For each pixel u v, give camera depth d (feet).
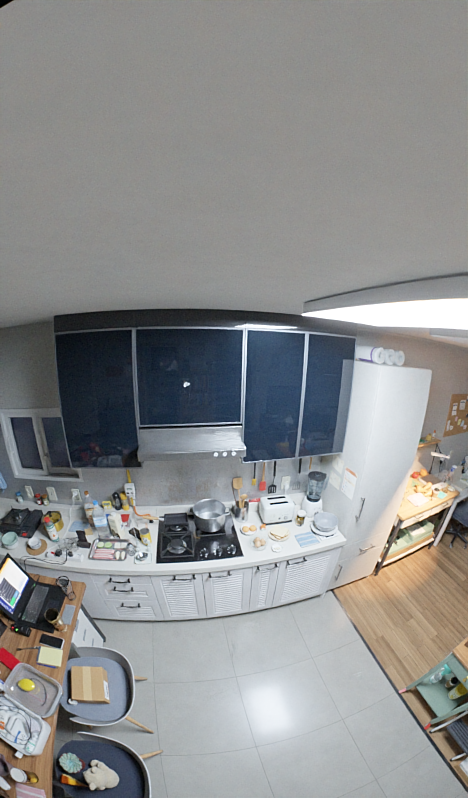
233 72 0.192
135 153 0.415
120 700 2.007
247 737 2.120
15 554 3.669
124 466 4.569
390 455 5.192
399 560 7.135
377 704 2.462
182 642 4.602
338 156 0.426
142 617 4.801
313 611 5.661
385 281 1.573
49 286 1.658
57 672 1.786
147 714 2.417
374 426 4.847
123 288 2.195
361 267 1.363
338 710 2.576
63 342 3.764
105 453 4.422
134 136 0.348
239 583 5.061
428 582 5.825
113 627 4.615
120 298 2.759
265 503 6.031
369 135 0.318
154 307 3.870
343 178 0.522
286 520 6.073
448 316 1.596
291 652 4.398
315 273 1.660
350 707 2.583
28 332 4.407
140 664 3.725
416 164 0.362
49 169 0.368
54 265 1.184
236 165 0.515
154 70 0.165
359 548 5.852
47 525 4.325
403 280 1.448
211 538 5.477
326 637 4.738
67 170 0.403
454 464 9.059
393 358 5.163
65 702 1.536
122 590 4.301
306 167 0.500
